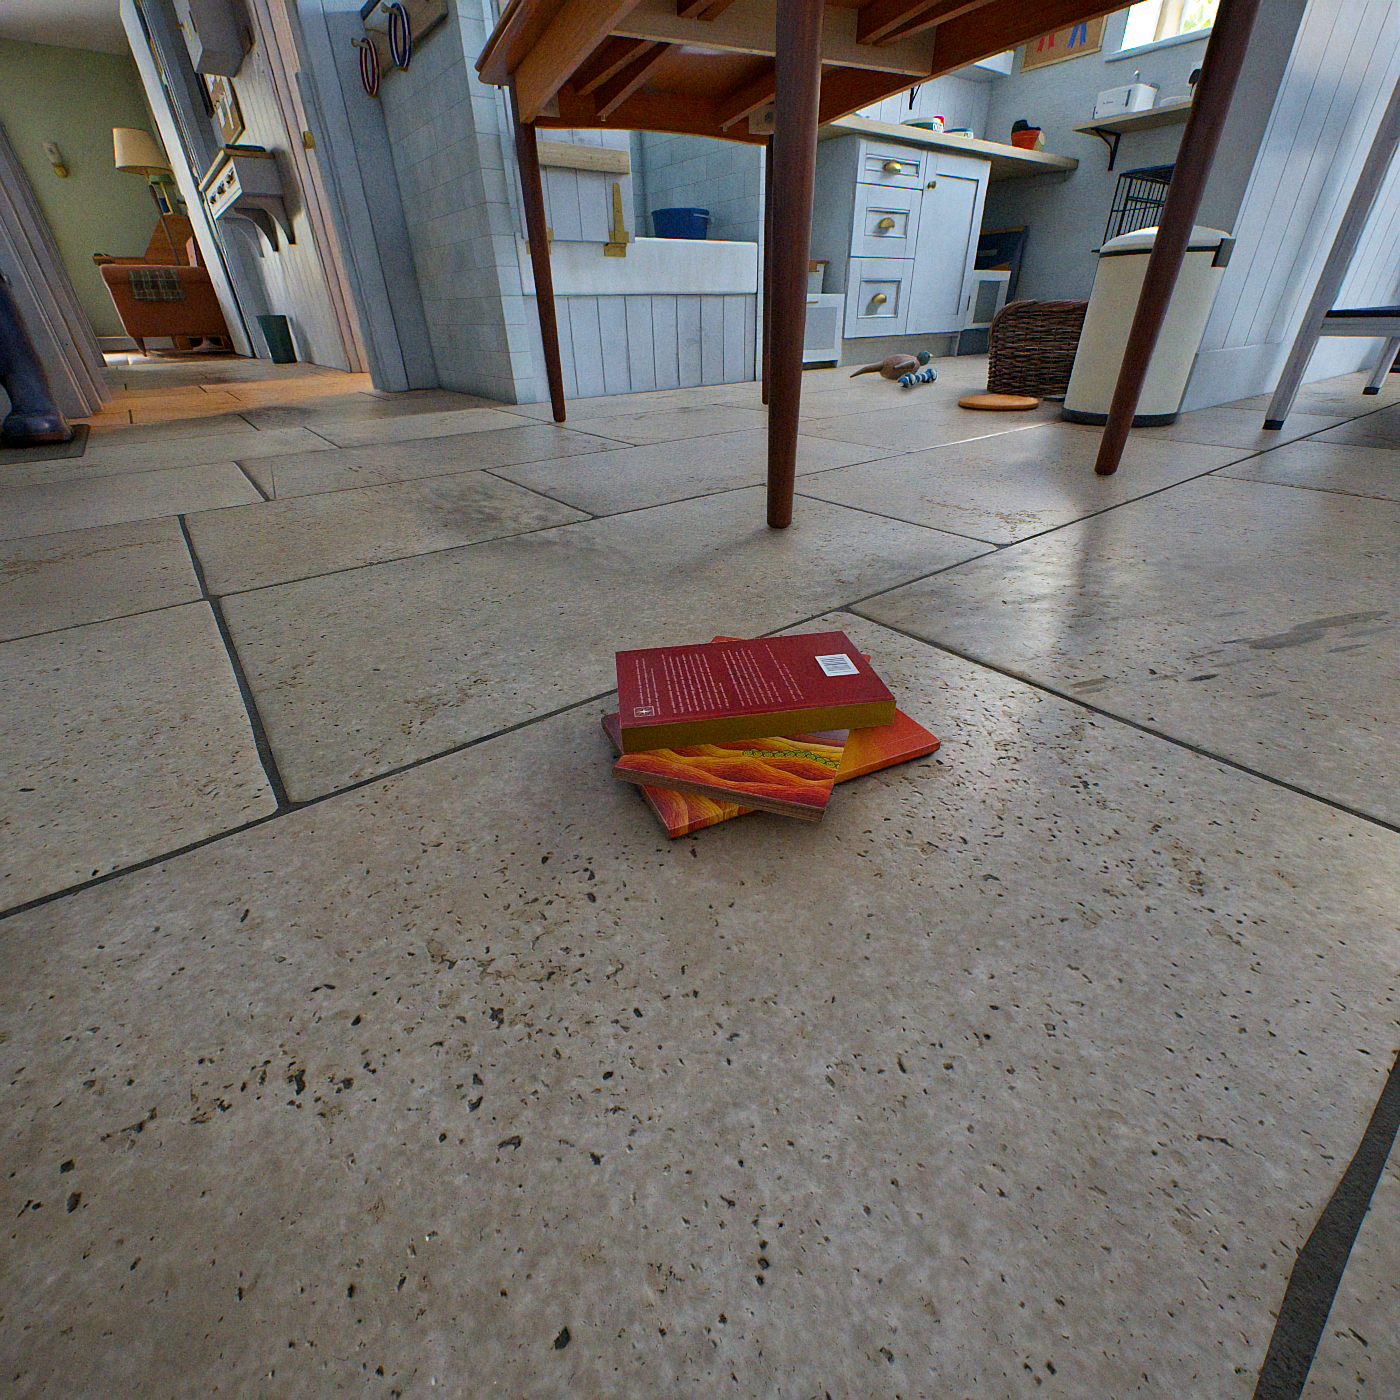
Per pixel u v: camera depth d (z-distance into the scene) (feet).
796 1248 0.692
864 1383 0.604
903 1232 0.702
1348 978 0.952
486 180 6.018
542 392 7.126
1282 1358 0.616
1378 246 7.009
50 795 1.378
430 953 1.019
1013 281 12.698
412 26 5.971
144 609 2.258
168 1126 0.808
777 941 1.026
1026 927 1.040
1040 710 1.589
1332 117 5.157
